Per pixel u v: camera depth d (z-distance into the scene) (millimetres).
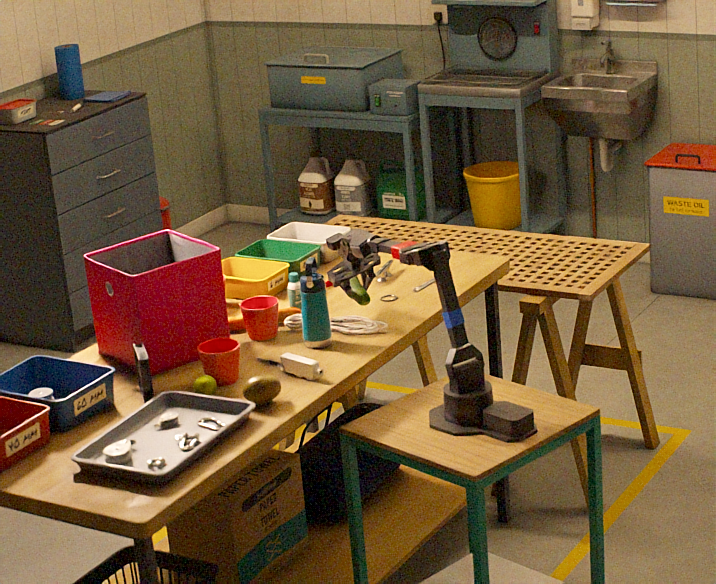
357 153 7920
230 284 4685
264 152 7583
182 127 8061
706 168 6582
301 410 3915
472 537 3829
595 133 6963
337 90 7303
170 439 3805
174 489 3561
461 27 7229
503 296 7036
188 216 8184
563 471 5401
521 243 5397
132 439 3780
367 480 4794
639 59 6981
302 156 8098
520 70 7082
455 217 7498
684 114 6956
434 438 3972
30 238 6760
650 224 6814
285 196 8236
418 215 7489
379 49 7522
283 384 4071
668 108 6987
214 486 3631
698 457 5401
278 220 7700
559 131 7226
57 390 4149
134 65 7684
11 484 3653
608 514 5084
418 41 7530
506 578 4277
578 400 5933
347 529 4727
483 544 3827
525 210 7003
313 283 4220
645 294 6905
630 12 6928
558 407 4078
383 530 4701
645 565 4763
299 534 4603
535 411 4068
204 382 3998
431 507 4810
